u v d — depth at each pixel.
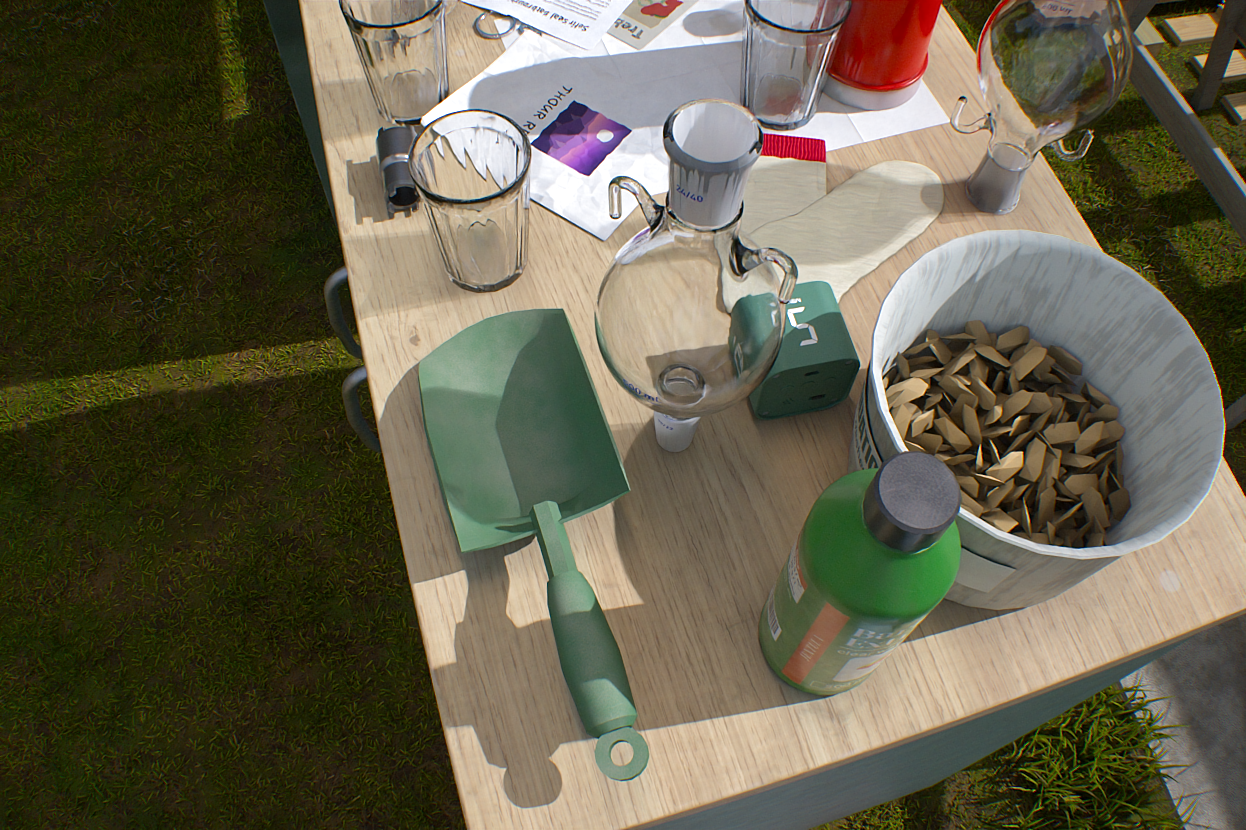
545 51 0.781
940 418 0.589
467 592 0.581
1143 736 1.353
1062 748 1.380
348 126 0.748
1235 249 1.814
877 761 0.707
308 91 1.232
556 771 0.535
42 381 1.652
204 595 1.483
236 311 1.720
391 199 0.701
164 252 1.779
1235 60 2.043
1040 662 0.564
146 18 2.070
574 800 0.528
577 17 0.803
